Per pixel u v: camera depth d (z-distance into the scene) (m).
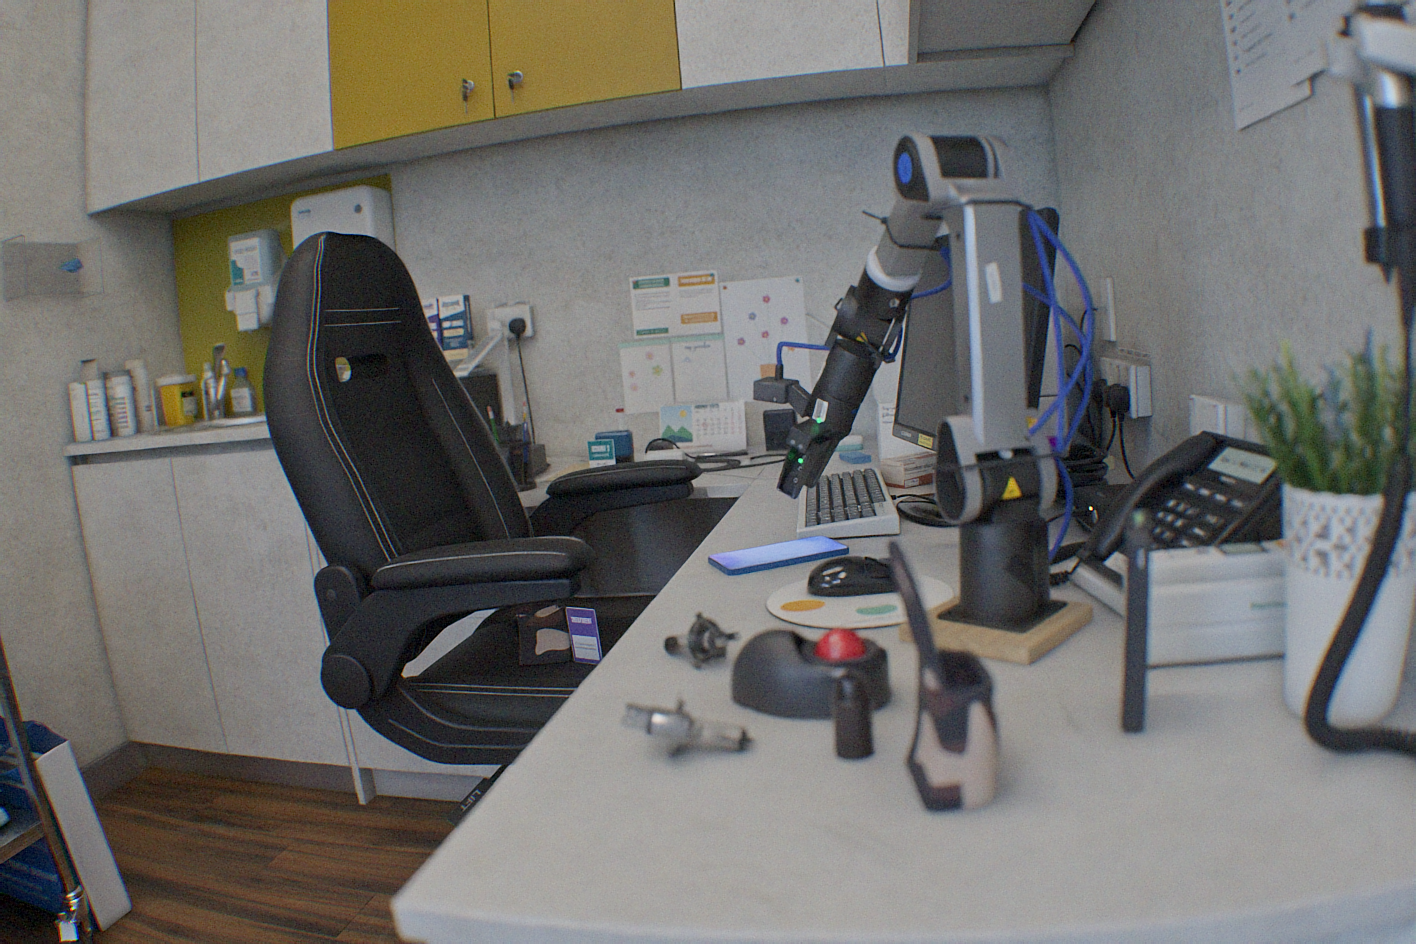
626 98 1.855
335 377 1.375
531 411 2.358
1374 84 0.412
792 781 0.599
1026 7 1.430
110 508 2.083
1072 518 1.242
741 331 2.226
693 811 0.570
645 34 1.809
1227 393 1.032
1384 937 0.391
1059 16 1.477
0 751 1.469
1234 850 0.443
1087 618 0.826
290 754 2.085
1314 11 0.642
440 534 1.496
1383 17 0.392
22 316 1.933
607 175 2.227
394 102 1.930
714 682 0.786
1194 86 1.015
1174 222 1.183
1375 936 0.392
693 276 2.227
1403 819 0.425
